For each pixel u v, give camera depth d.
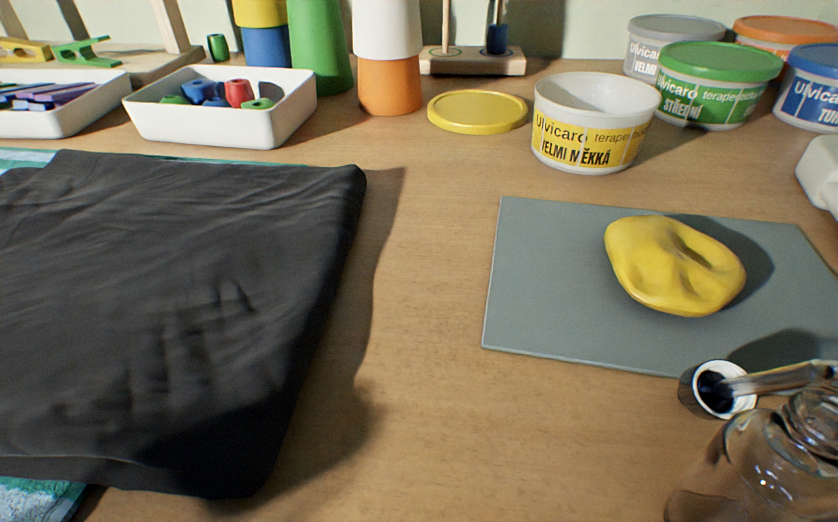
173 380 0.204
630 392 0.211
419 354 0.231
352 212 0.307
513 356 0.229
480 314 0.252
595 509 0.172
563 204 0.332
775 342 0.229
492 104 0.476
